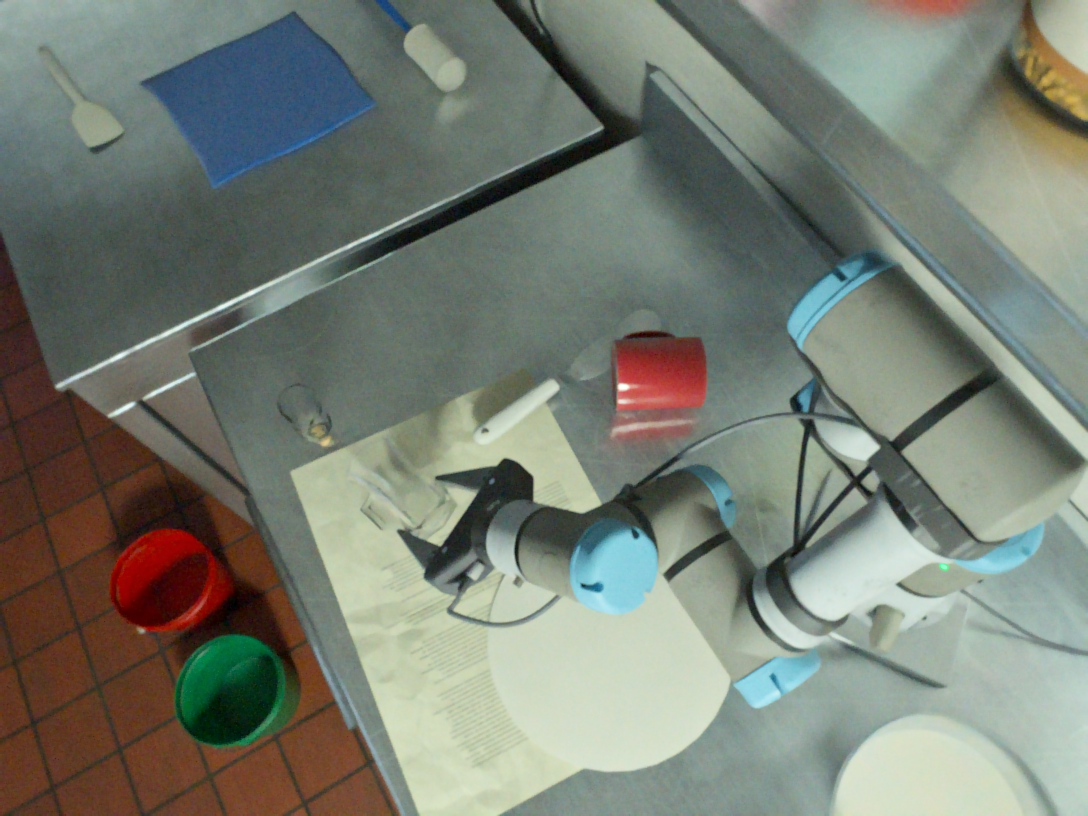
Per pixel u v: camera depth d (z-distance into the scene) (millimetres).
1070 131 338
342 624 753
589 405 857
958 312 717
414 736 708
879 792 648
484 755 701
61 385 874
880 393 406
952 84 351
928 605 675
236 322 958
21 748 1523
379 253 1003
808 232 837
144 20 1146
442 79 1040
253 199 989
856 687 726
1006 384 387
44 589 1665
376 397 863
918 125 339
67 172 1013
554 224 969
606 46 1046
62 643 1615
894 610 687
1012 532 381
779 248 882
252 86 1075
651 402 805
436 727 712
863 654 739
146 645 1613
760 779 691
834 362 426
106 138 1031
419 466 826
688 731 706
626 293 923
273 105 1058
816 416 523
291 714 1525
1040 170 328
